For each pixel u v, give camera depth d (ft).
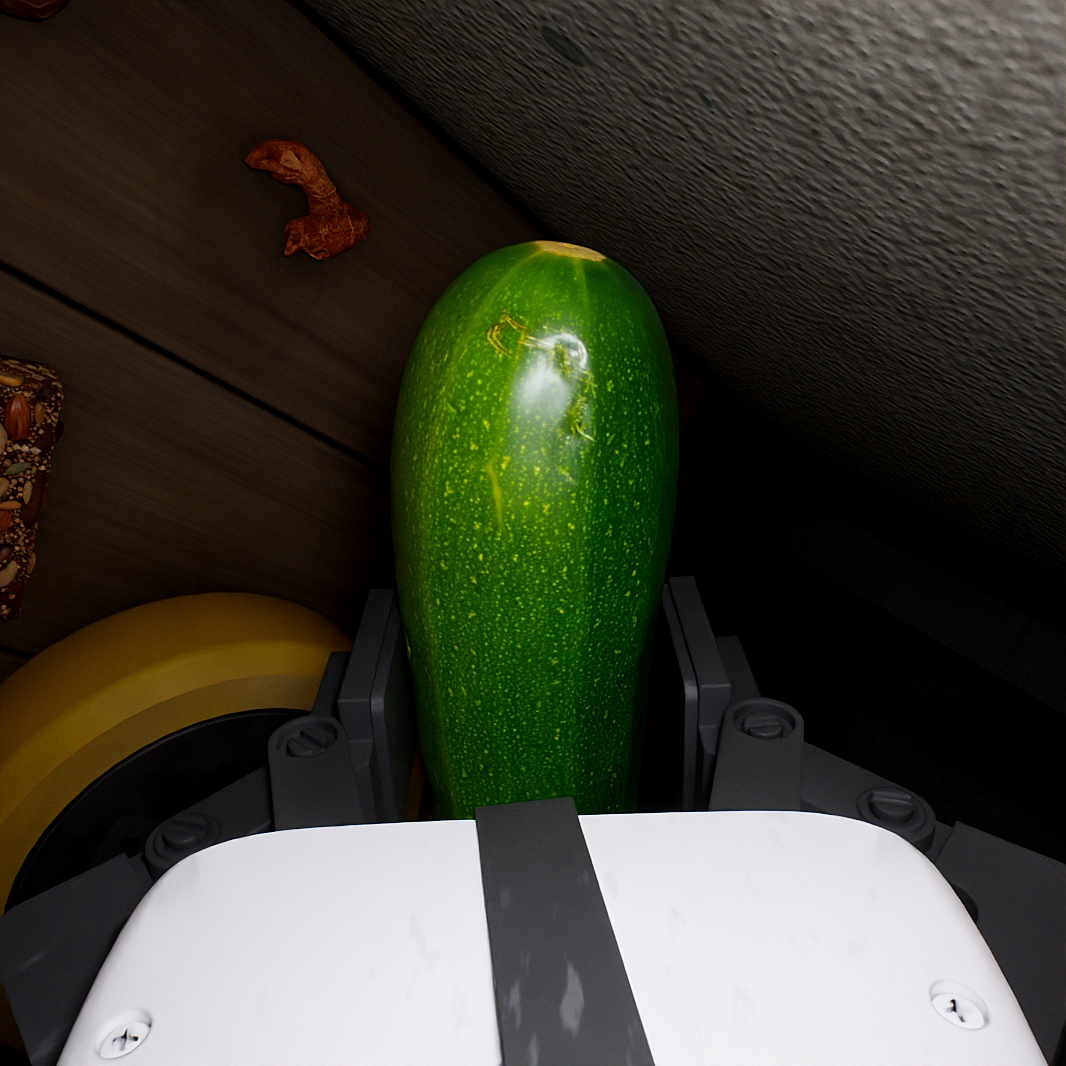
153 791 1.409
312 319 1.509
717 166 1.000
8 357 1.281
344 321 1.542
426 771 0.624
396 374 1.638
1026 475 1.363
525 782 0.570
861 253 0.987
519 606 0.517
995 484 1.507
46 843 1.342
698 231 1.230
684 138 0.984
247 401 1.508
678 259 1.401
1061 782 4.713
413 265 1.571
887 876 0.364
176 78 1.260
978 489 1.599
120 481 1.441
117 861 0.459
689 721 0.522
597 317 0.486
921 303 1.014
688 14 0.756
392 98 1.437
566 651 0.531
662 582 0.580
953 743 5.085
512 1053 0.280
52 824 1.342
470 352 0.490
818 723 5.580
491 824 0.397
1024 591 4.975
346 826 0.406
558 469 0.490
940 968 0.325
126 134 1.254
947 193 0.774
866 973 0.321
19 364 1.284
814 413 1.807
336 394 1.589
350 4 1.217
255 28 1.290
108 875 0.451
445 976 0.322
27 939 0.419
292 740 0.498
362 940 0.341
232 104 1.313
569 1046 0.282
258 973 0.331
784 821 0.396
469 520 0.504
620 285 0.504
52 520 1.407
